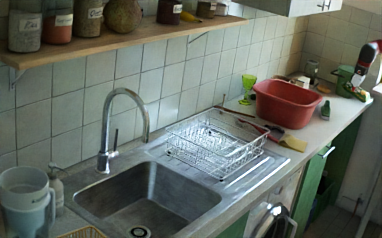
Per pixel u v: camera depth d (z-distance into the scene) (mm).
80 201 1601
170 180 1827
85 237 1294
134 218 1773
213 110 2425
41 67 1450
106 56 1683
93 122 1755
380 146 3092
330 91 3012
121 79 1797
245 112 2461
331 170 3337
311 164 2290
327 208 3360
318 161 2391
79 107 1660
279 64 3008
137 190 1865
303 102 2502
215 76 2380
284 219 2201
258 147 2096
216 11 1955
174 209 1844
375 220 3223
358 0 2934
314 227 3115
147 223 1756
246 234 1934
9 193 1089
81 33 1375
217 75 2395
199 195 1756
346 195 3342
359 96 2594
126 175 1779
